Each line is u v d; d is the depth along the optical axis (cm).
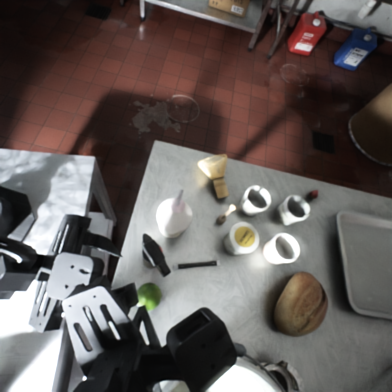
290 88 220.9
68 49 195.2
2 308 60.4
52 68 184.6
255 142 187.9
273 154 186.1
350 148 202.4
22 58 183.6
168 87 196.4
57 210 72.4
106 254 123.6
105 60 197.1
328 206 71.2
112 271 133.5
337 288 61.4
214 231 62.2
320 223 68.4
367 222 70.2
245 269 59.5
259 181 70.8
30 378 56.0
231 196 67.2
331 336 56.4
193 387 18.8
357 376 54.0
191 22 236.4
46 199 73.2
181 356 18.5
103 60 196.7
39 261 29.3
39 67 182.9
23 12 203.1
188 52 217.8
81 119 170.3
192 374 18.8
